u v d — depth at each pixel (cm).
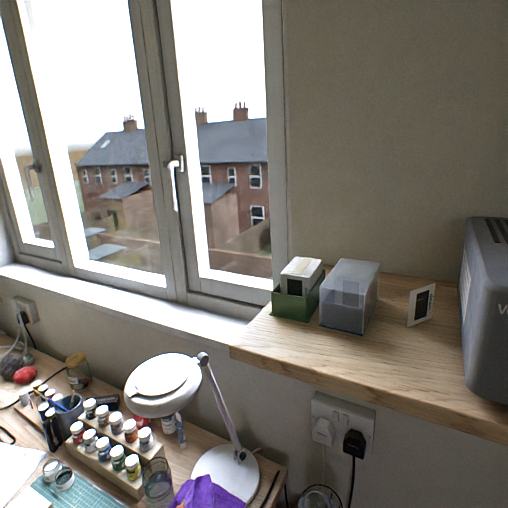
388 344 43.0
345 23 55.4
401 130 55.8
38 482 85.2
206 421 104.9
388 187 59.3
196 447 92.5
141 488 79.6
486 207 52.9
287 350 43.3
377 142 58.2
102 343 122.9
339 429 75.2
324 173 64.4
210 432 105.5
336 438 76.4
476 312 32.0
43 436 99.0
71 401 92.5
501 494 64.6
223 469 83.0
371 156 59.3
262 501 77.7
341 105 59.4
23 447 95.8
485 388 31.7
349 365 39.8
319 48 58.5
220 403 76.0
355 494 83.1
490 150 50.6
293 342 44.8
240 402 94.5
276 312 51.4
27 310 138.6
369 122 57.9
